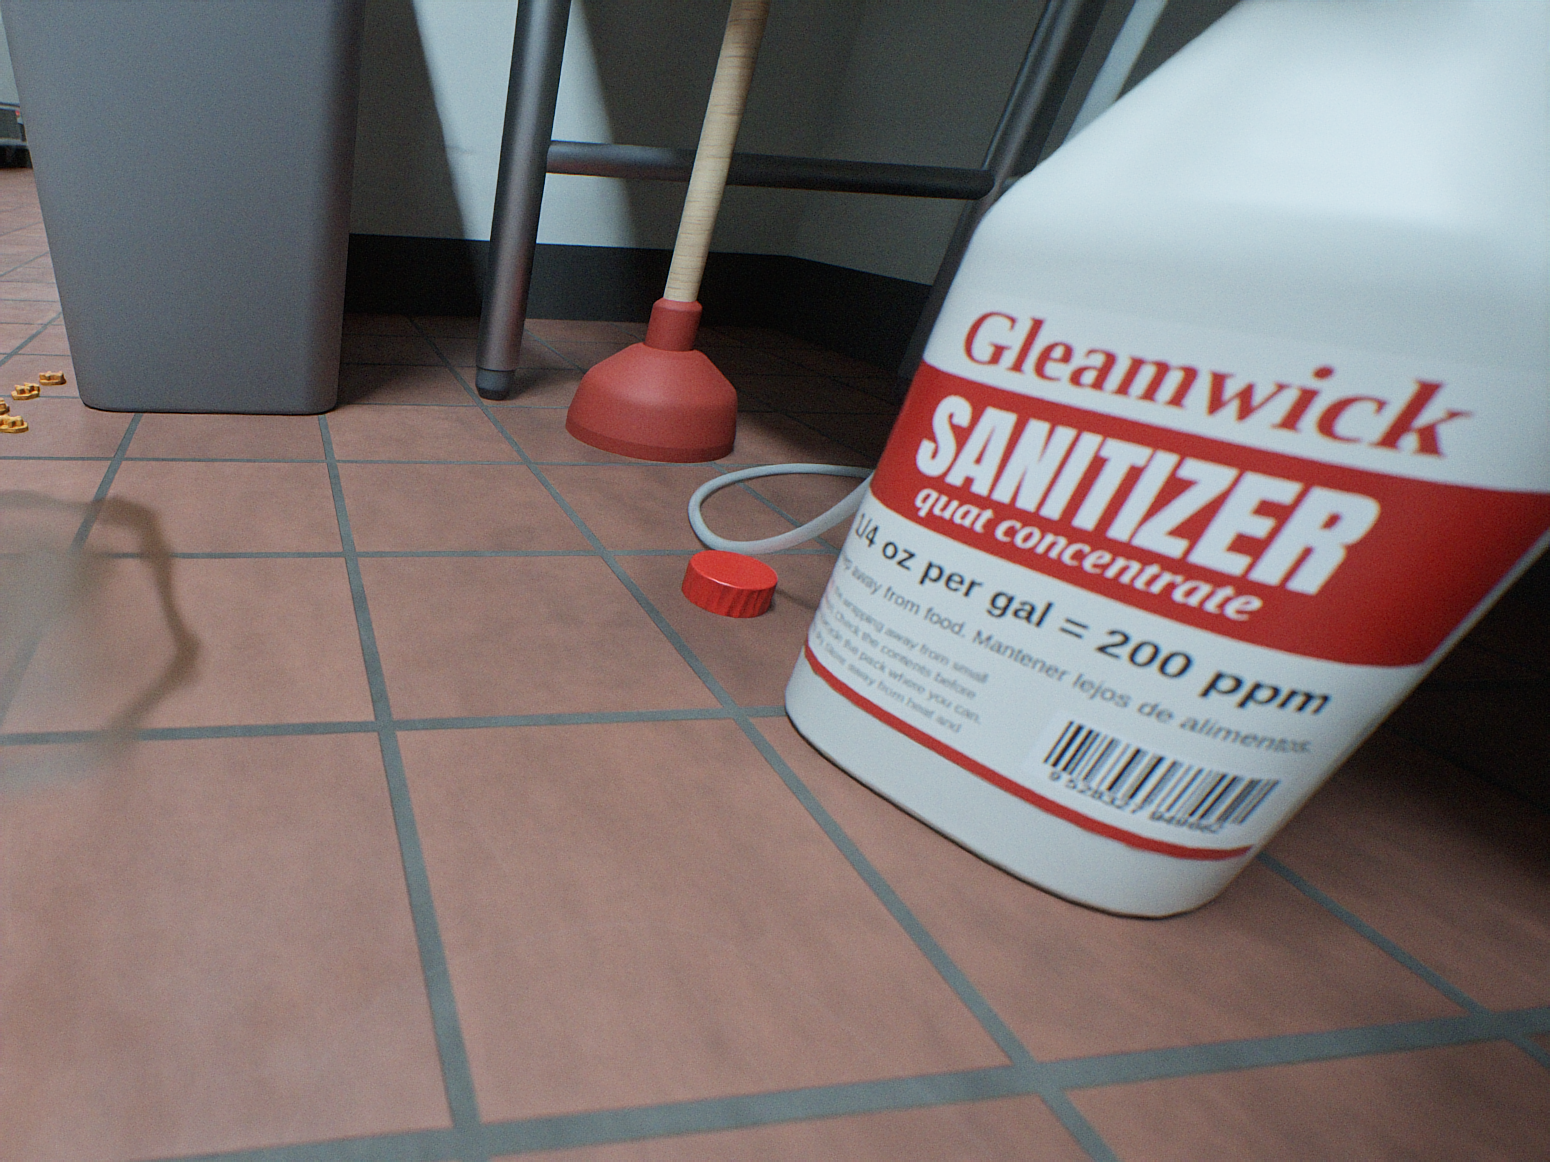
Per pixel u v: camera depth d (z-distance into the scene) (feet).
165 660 1.103
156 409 2.080
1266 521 0.616
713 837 0.868
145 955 0.703
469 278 3.549
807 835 0.879
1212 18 2.027
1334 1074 0.670
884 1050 0.665
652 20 3.127
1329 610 0.613
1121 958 0.760
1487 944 0.800
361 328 3.250
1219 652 0.660
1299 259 0.568
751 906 0.789
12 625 1.158
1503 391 0.523
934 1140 0.605
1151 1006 0.716
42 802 0.856
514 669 1.133
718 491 1.817
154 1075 0.614
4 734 0.949
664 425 1.943
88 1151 0.565
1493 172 0.513
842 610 0.944
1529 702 1.212
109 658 1.099
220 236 1.862
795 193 3.542
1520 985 0.759
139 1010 0.659
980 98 2.689
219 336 1.991
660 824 0.881
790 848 0.860
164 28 1.628
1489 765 1.065
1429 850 0.915
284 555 1.407
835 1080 0.641
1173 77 0.659
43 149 1.737
